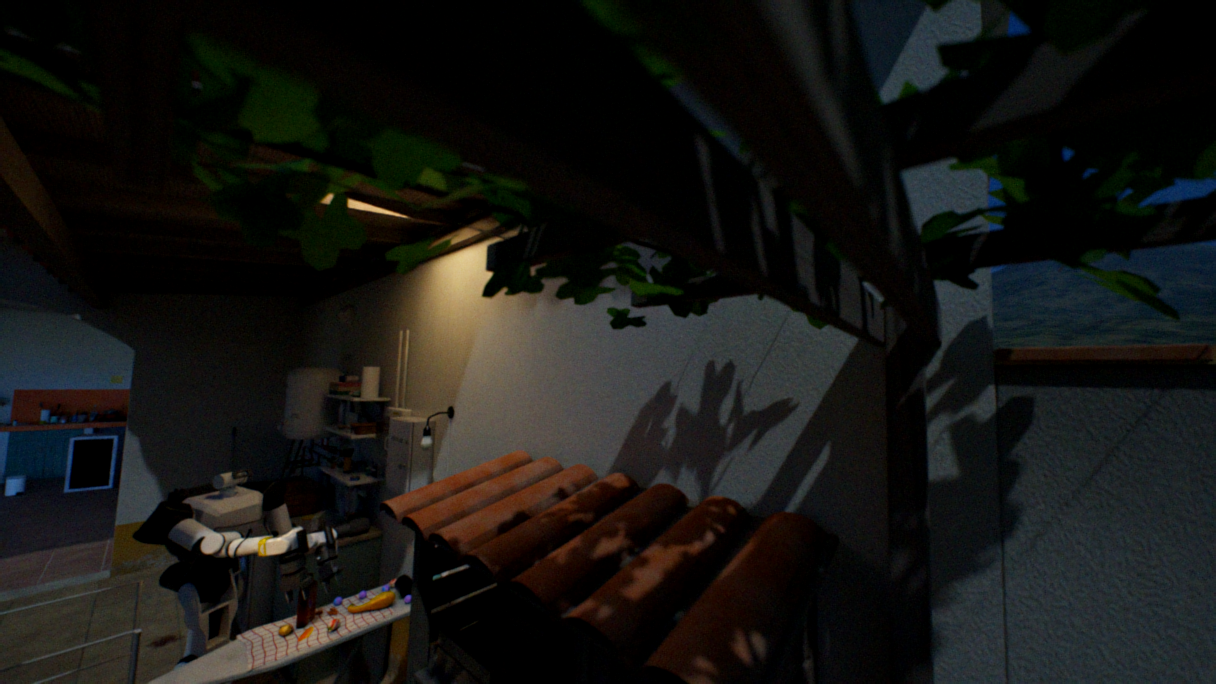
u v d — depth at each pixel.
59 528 4.892
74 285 2.677
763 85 0.129
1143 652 0.709
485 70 0.155
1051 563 0.788
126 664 2.705
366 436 2.853
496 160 0.179
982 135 0.297
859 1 1.085
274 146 0.418
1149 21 0.245
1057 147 0.410
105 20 0.218
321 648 1.673
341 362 3.827
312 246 0.658
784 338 1.152
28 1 0.275
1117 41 0.252
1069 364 0.780
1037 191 0.511
